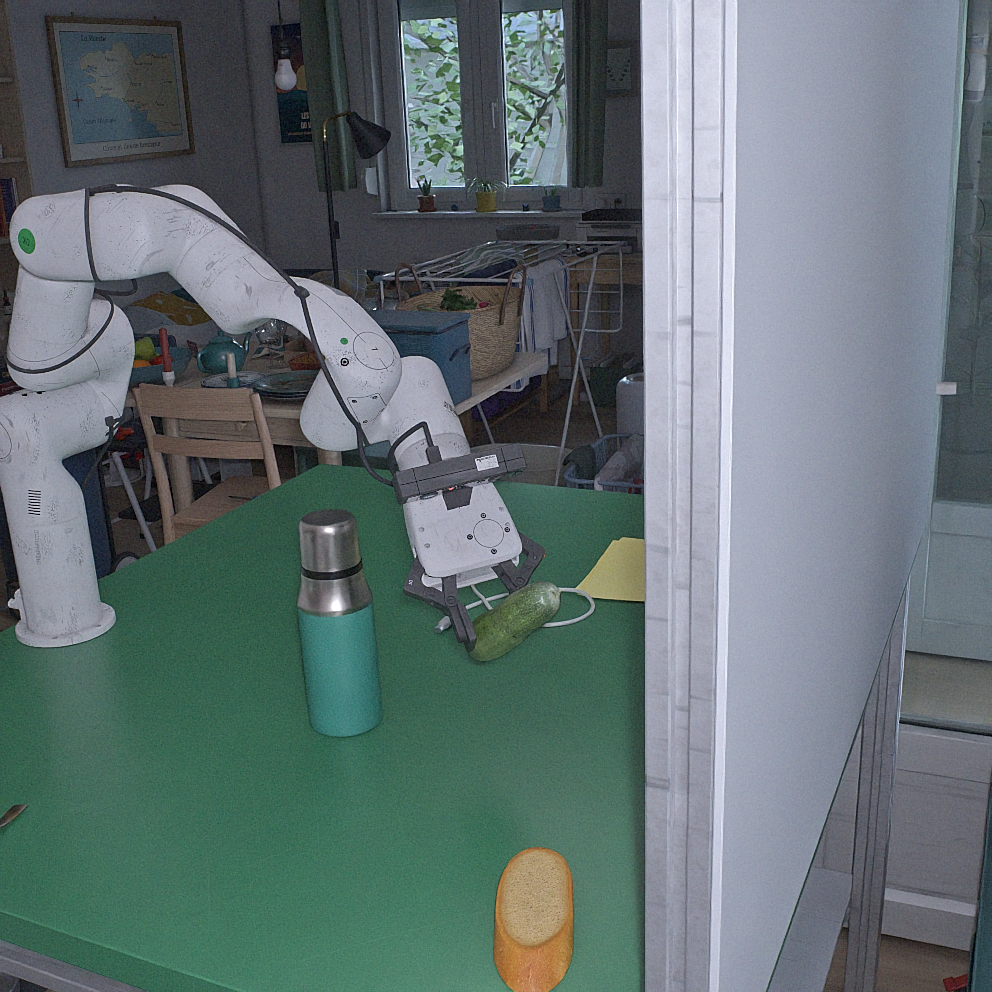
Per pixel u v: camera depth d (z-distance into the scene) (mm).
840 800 2126
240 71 6727
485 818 1097
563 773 1164
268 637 1493
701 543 622
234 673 1402
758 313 627
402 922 961
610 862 1025
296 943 942
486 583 1628
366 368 1145
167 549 1809
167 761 1217
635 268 5681
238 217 6844
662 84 558
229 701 1336
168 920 975
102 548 3762
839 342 878
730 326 580
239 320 1196
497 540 1170
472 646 1140
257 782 1172
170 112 6207
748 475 641
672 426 611
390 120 6661
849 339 920
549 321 4142
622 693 1314
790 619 800
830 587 951
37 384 1390
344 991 888
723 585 624
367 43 6457
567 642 1442
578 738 1226
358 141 4756
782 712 808
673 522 629
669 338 595
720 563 621
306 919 970
